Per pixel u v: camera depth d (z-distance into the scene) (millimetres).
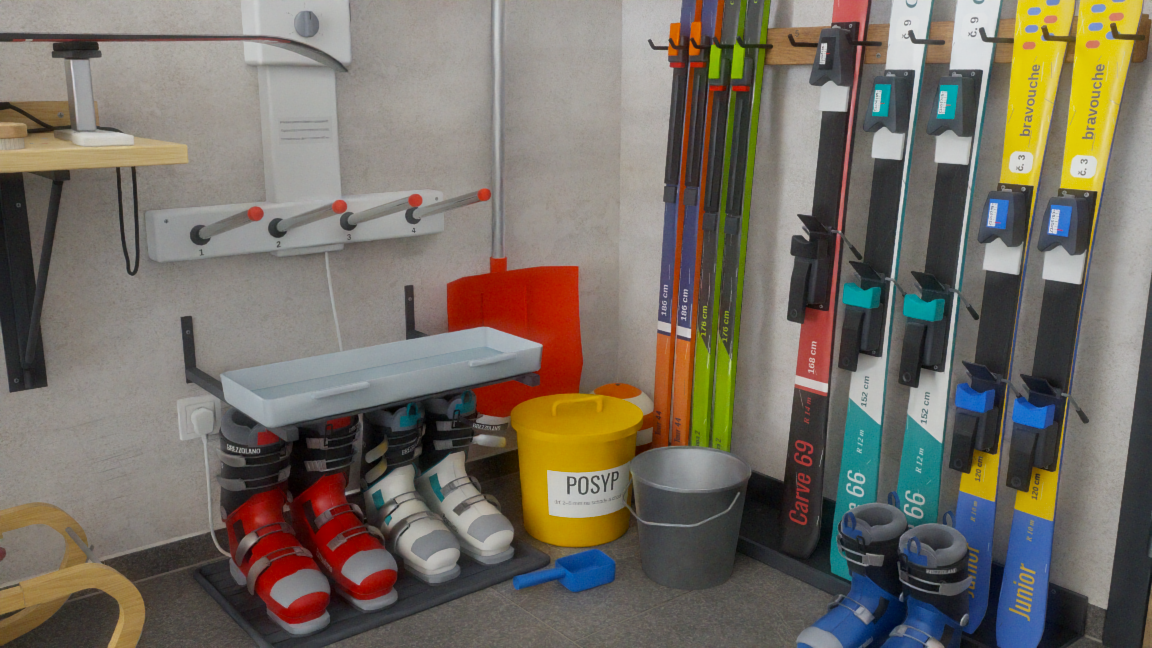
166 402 1977
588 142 2510
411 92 2186
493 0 2229
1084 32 1582
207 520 2072
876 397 1912
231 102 1952
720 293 2205
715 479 2096
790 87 2146
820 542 2148
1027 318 1820
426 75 2201
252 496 1873
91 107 1548
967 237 1759
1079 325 1619
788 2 2119
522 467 2169
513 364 1924
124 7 1806
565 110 2449
